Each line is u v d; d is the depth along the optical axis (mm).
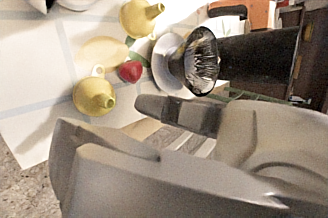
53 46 152
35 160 162
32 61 142
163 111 119
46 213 819
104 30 187
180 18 280
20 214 722
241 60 236
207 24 349
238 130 63
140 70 201
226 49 254
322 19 1518
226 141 69
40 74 150
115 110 227
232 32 459
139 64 199
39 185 767
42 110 158
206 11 335
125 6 187
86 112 174
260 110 55
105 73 203
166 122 118
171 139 1556
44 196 796
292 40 180
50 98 162
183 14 284
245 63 233
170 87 273
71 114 182
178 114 117
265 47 206
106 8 182
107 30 190
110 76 209
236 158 58
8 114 137
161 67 246
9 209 683
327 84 1604
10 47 127
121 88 226
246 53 227
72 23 160
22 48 134
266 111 52
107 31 190
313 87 1789
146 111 122
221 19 393
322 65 1652
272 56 200
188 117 102
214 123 107
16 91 138
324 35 1551
